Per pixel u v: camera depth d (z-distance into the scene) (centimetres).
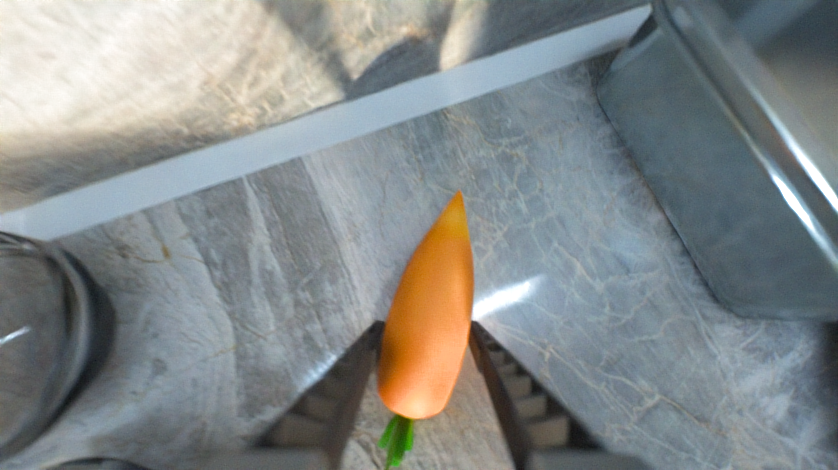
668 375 16.2
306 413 8.9
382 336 14.0
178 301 16.5
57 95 13.0
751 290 14.8
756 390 16.1
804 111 11.9
